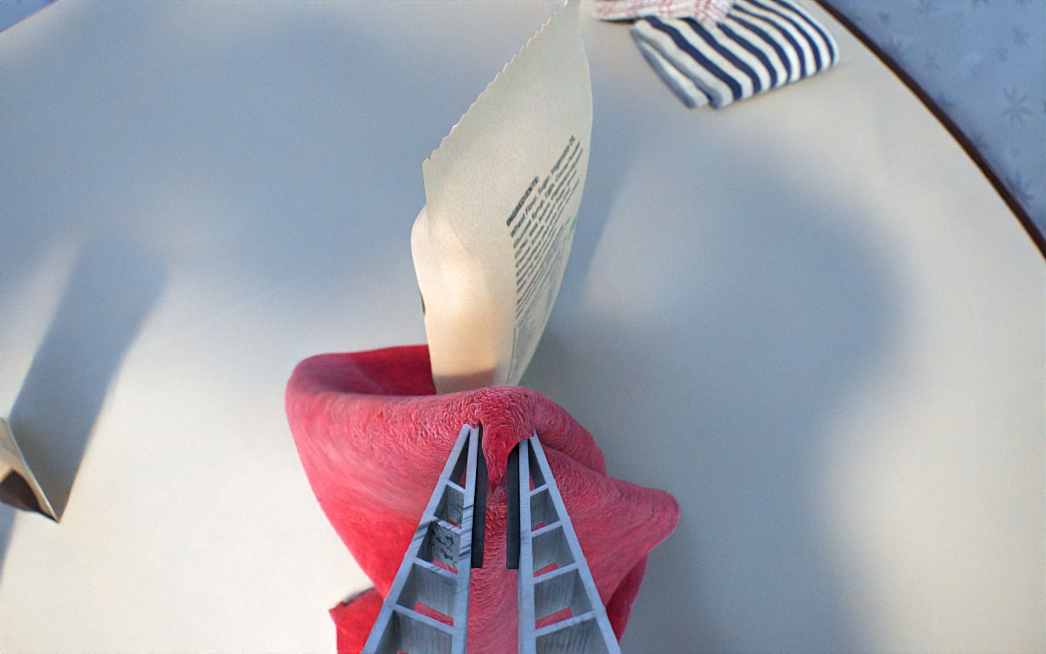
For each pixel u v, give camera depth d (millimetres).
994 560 233
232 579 227
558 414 139
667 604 231
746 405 275
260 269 301
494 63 389
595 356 285
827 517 249
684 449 264
